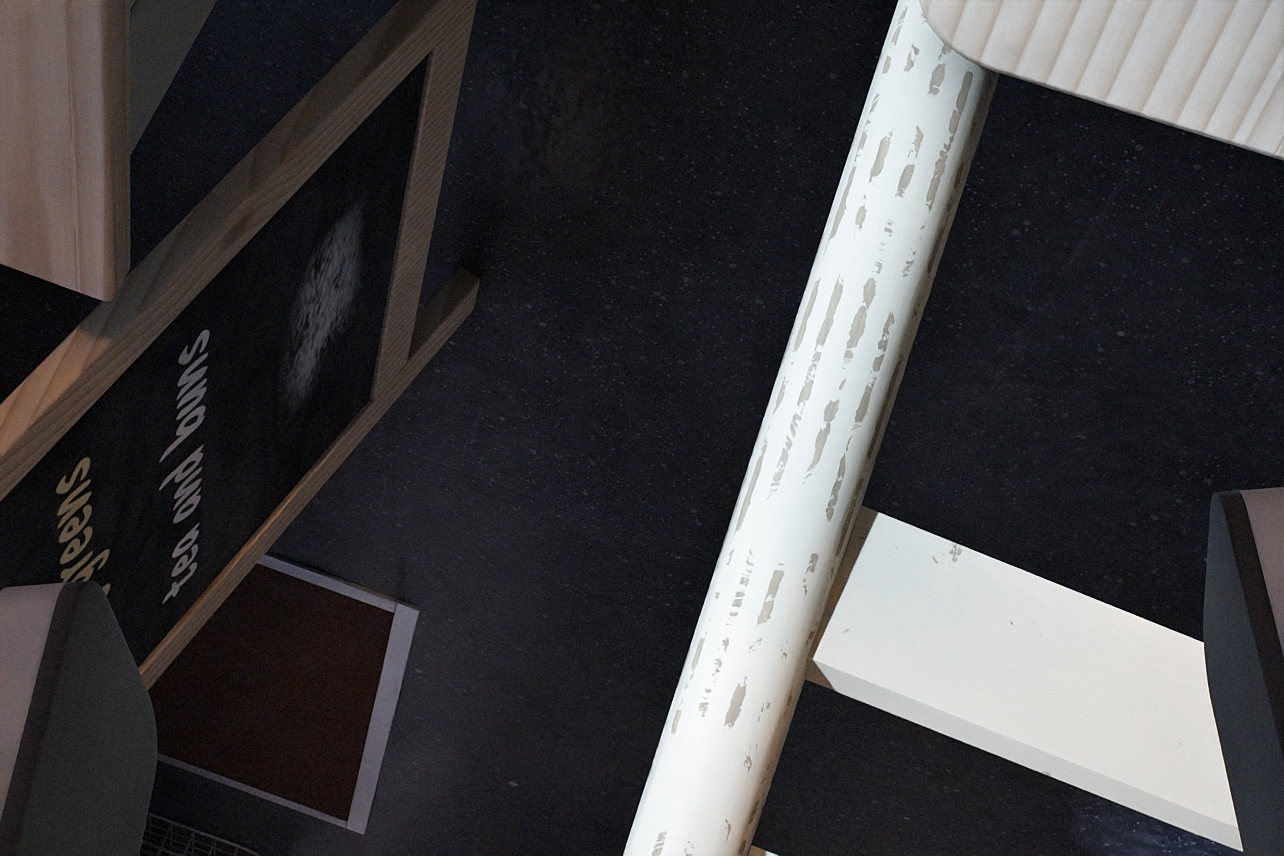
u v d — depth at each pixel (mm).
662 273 1558
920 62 675
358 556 2028
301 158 1141
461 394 1759
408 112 1265
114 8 767
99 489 1168
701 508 1790
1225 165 1315
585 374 1686
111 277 898
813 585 606
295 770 2465
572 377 1694
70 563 1194
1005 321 1490
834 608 614
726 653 594
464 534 1938
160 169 1633
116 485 1188
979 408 1576
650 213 1508
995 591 629
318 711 2319
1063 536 1673
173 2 927
